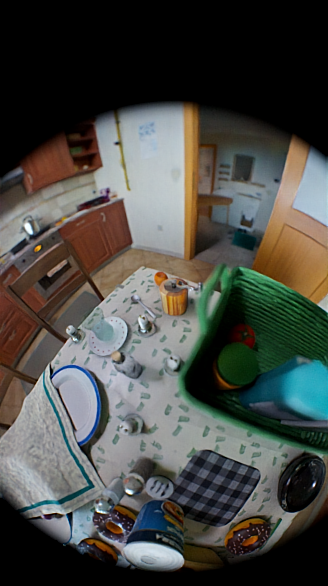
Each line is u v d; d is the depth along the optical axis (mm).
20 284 341
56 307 1393
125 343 313
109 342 311
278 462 164
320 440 130
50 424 194
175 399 251
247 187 1817
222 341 303
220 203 1970
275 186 1436
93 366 286
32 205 631
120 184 1064
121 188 1119
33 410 217
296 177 338
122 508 125
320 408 87
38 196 614
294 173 323
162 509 119
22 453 115
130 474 130
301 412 104
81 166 717
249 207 2040
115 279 1610
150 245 1849
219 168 1687
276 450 179
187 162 651
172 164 714
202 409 112
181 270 1626
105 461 186
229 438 207
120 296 391
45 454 144
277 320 249
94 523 82
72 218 915
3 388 295
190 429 221
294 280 1006
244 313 290
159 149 581
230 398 242
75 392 249
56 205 893
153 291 393
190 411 238
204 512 128
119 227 1545
